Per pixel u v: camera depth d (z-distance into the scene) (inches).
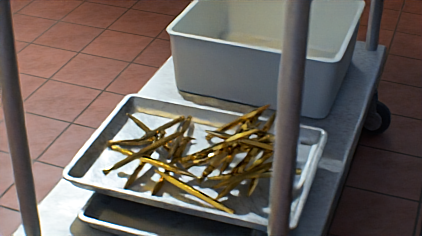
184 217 39.02
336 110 49.21
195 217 39.05
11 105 32.97
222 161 40.52
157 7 82.96
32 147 58.30
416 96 66.86
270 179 40.50
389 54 74.17
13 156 34.55
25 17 80.10
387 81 69.20
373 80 53.03
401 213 52.14
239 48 47.07
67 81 67.76
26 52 72.73
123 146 42.94
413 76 70.21
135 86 67.22
